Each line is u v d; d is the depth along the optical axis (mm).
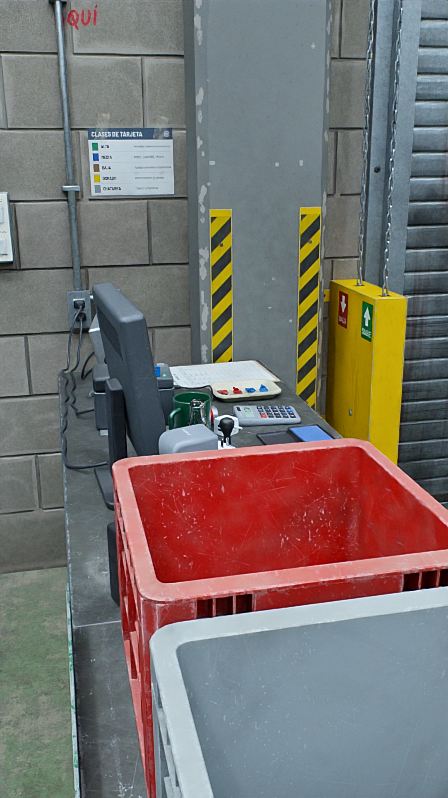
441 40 2333
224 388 2004
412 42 2295
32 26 2144
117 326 1192
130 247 2381
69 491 1407
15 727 1908
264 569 913
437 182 2464
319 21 2104
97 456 1571
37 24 2146
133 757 726
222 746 565
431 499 746
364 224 2515
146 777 672
